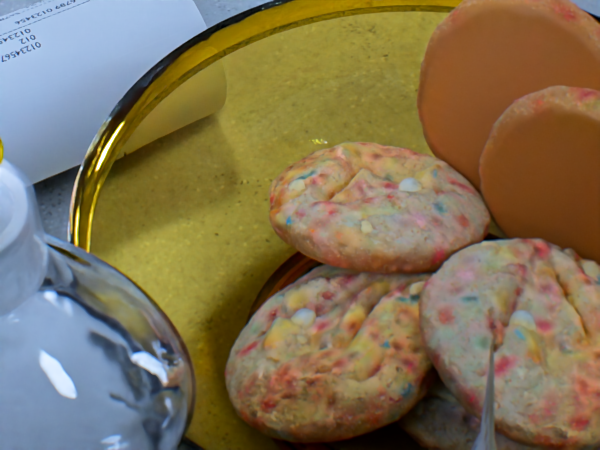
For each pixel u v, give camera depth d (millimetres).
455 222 582
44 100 650
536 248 564
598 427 516
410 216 577
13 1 770
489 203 603
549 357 533
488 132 618
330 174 602
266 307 588
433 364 539
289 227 584
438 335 536
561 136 567
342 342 562
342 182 606
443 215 583
